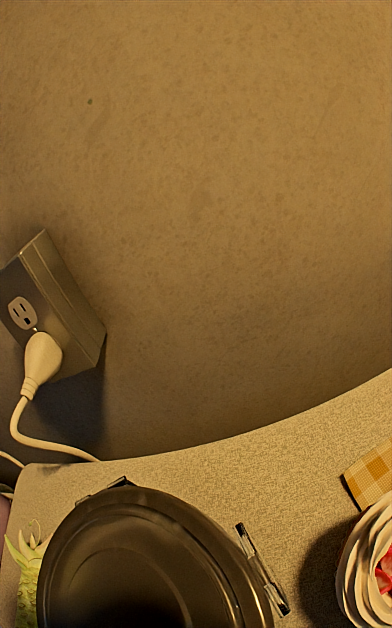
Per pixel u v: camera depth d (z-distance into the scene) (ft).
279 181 0.581
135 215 0.607
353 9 0.281
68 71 0.370
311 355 0.974
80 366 0.683
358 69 0.388
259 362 0.963
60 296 0.603
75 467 0.612
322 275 0.754
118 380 0.967
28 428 1.238
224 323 0.834
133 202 0.587
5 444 1.455
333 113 0.471
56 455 1.467
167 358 0.909
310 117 0.483
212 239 0.664
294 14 0.325
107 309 0.765
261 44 0.381
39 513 0.506
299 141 0.520
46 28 0.281
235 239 0.669
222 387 1.035
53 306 0.567
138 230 0.631
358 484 0.337
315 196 0.605
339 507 0.331
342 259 0.723
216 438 1.313
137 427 1.194
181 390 1.026
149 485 0.512
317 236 0.674
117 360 0.900
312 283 0.769
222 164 0.552
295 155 0.542
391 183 0.570
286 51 0.388
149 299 0.757
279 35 0.364
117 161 0.523
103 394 1.019
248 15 0.337
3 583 0.302
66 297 0.630
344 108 0.460
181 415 1.142
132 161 0.528
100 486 0.542
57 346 0.619
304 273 0.745
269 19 0.340
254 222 0.644
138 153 0.519
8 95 0.353
